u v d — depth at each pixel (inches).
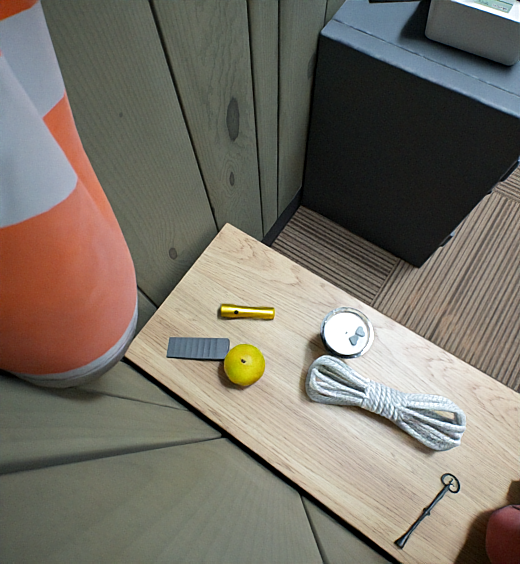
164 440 13.78
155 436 13.35
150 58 17.67
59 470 6.45
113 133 18.12
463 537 24.46
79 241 6.78
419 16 30.59
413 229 43.51
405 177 37.70
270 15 23.95
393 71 29.54
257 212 40.61
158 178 22.85
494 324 46.62
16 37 8.13
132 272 10.44
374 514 25.02
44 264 6.24
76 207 6.55
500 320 46.77
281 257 31.55
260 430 26.96
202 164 26.21
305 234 51.65
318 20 29.66
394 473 25.80
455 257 49.81
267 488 19.20
